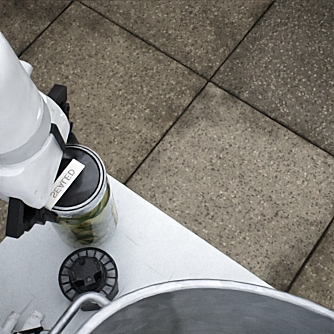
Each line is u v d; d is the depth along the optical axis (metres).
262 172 1.664
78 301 0.606
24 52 1.831
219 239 1.589
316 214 1.614
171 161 1.681
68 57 1.822
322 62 1.805
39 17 1.883
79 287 0.741
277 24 1.862
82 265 0.726
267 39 1.840
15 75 0.449
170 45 1.836
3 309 0.781
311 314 0.587
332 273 1.549
